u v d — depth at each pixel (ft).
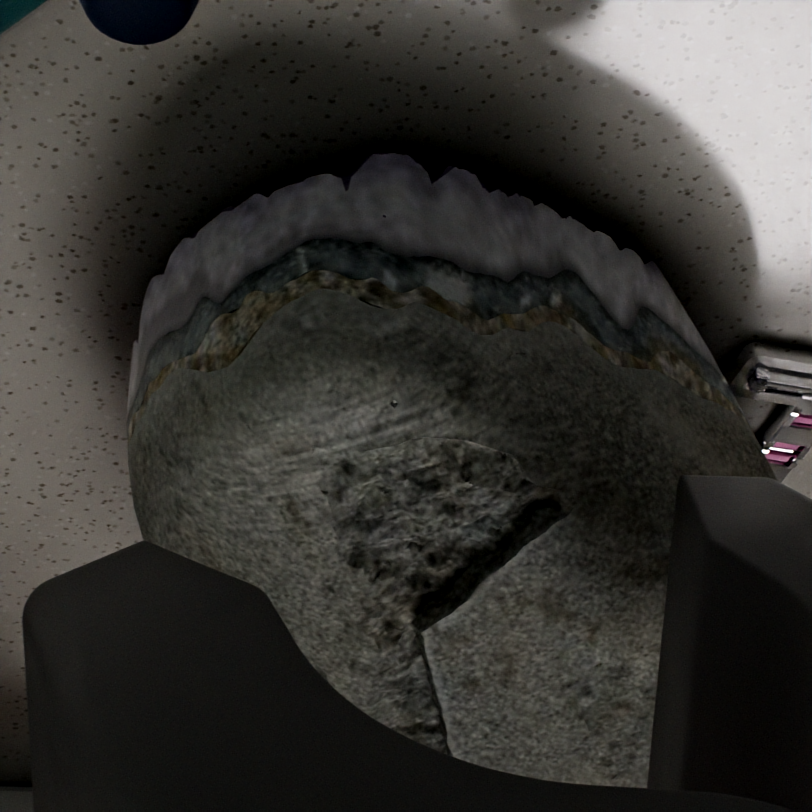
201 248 1.017
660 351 1.050
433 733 1.062
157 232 1.054
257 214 0.999
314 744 0.688
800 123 1.026
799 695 0.787
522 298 0.996
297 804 0.661
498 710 1.043
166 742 0.693
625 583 1.007
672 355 1.057
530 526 0.992
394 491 0.975
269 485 0.972
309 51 0.965
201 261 1.011
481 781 0.673
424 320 0.954
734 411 1.084
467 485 0.973
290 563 0.997
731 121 1.021
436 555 1.001
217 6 0.940
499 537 0.995
